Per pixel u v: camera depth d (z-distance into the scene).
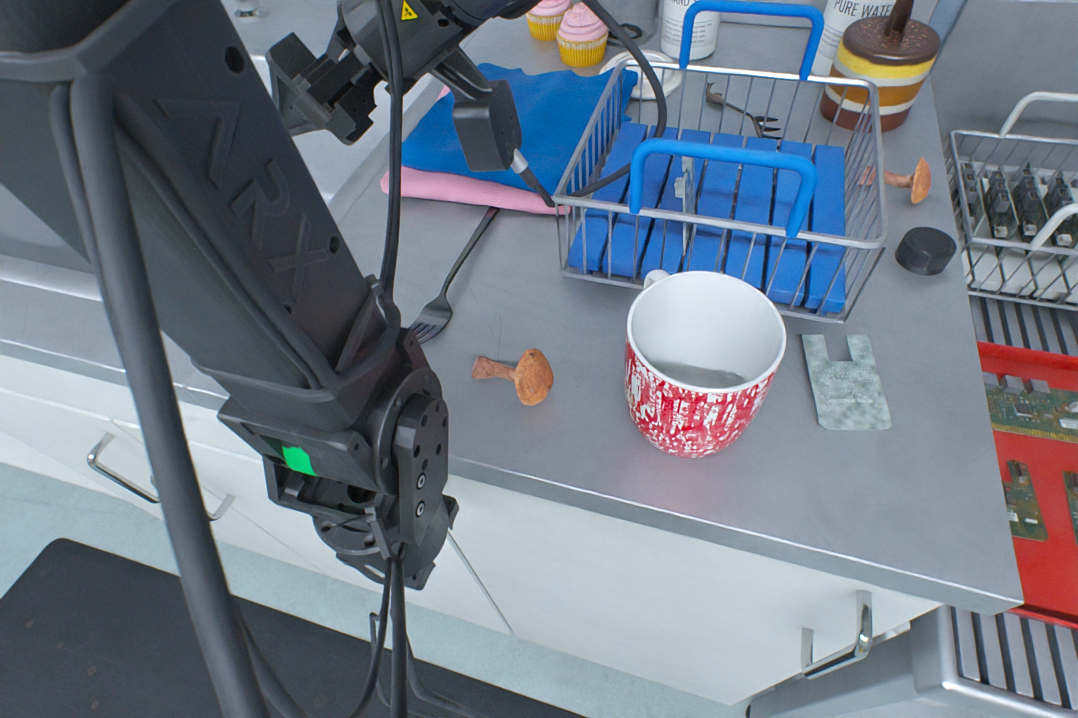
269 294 0.142
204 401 0.421
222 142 0.132
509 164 0.372
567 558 0.525
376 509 0.255
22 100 0.104
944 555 0.310
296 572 1.214
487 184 0.504
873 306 0.420
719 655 0.667
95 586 1.209
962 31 0.660
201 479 0.728
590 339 0.415
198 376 0.413
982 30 0.654
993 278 0.603
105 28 0.100
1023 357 0.562
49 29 0.097
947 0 0.651
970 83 0.699
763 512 0.330
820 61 0.608
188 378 0.413
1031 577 0.445
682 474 0.347
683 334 0.366
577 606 0.676
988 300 0.623
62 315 0.459
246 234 0.146
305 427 0.214
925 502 0.328
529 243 0.482
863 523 0.323
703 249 0.424
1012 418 0.528
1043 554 0.455
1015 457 0.506
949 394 0.371
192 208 0.118
